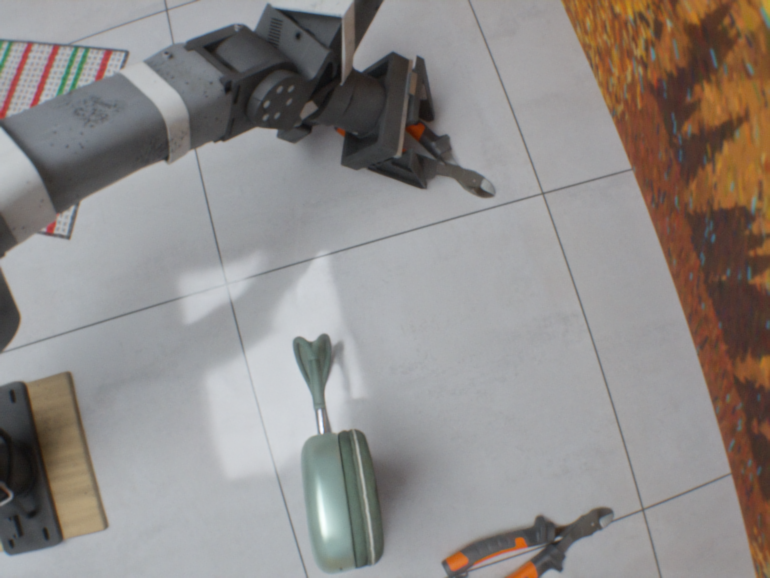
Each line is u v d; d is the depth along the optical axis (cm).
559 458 54.0
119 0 61.7
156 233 57.3
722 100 40.7
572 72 60.2
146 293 56.4
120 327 55.9
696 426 54.4
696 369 55.3
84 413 54.5
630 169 58.5
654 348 55.6
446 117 59.3
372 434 54.4
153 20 61.2
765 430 46.3
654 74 48.7
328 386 55.1
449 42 60.6
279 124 39.7
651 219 57.6
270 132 59.0
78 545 52.5
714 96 41.5
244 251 57.0
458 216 57.6
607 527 53.0
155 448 54.1
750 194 40.8
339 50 40.5
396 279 56.6
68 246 57.1
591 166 58.5
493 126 59.1
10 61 60.3
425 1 61.4
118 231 57.4
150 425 54.4
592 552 52.6
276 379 55.1
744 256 43.8
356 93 44.8
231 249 57.1
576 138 59.0
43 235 57.3
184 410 54.7
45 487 51.5
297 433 54.4
